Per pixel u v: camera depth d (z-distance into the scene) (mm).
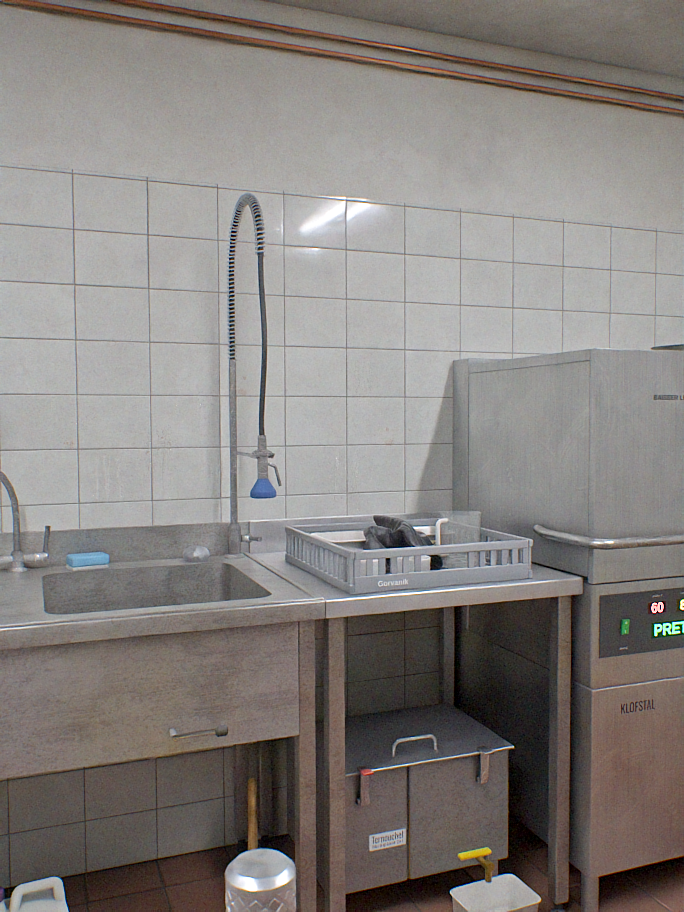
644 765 2129
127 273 2323
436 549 1964
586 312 2889
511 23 2571
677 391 2114
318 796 2074
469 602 1963
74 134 2257
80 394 2294
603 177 2889
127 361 2334
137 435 2353
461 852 2149
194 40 2361
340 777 1890
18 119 2204
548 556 2220
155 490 2378
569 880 2309
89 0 2255
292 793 2286
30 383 2244
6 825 2272
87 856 2355
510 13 2508
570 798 2151
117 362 2324
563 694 2103
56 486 2280
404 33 2594
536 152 2786
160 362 2367
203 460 2425
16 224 2216
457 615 2705
